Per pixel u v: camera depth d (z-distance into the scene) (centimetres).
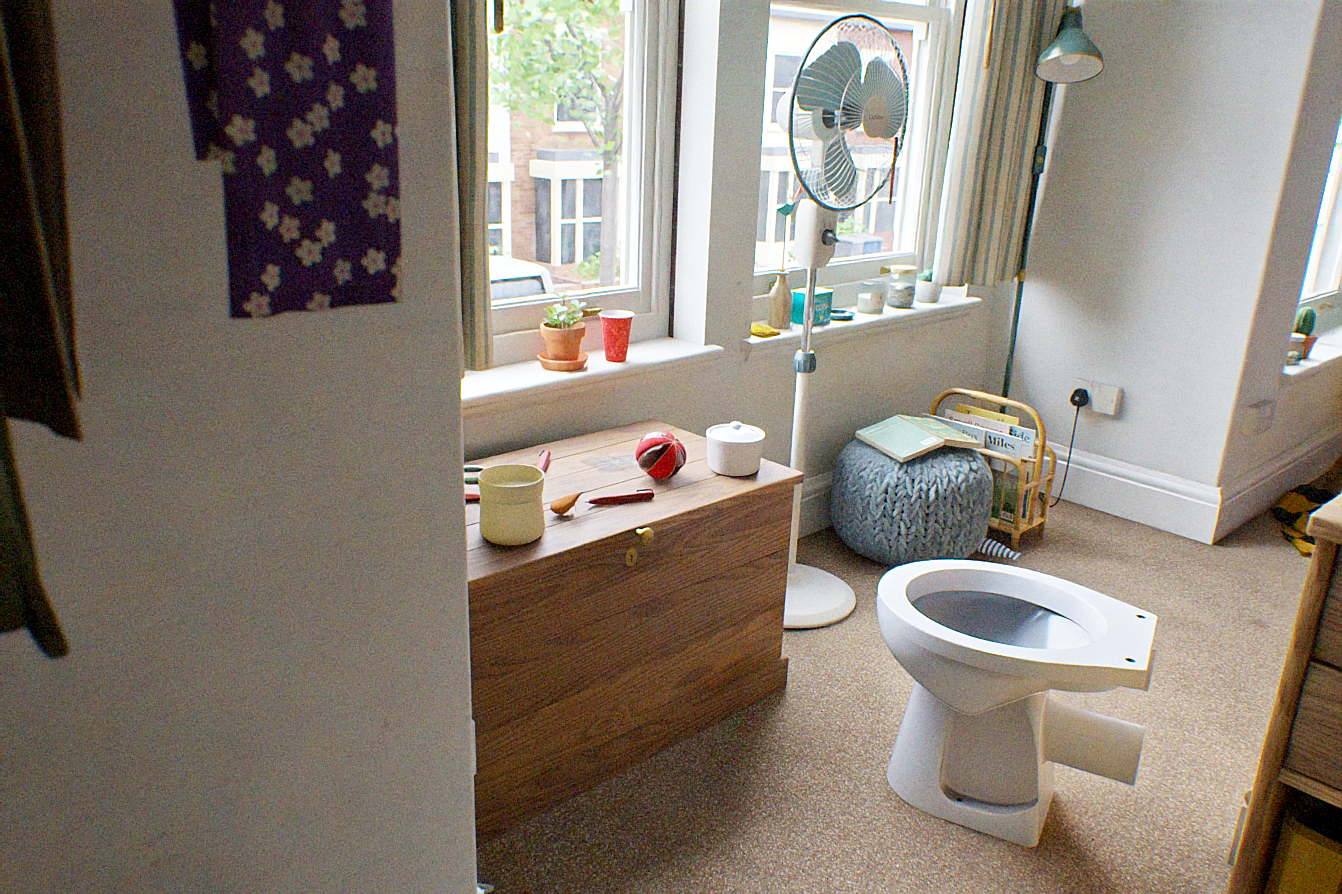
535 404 229.7
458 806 137.4
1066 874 177.2
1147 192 308.6
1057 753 181.6
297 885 123.3
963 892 172.4
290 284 70.3
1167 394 315.9
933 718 188.3
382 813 129.2
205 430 102.0
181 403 99.8
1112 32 306.9
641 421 242.2
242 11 63.2
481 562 168.1
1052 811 192.9
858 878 174.7
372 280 73.9
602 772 195.2
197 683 108.3
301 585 113.5
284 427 107.4
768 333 274.8
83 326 92.3
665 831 184.1
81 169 89.1
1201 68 291.5
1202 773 205.4
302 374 107.3
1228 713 226.2
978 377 357.5
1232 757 210.8
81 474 95.4
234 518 106.3
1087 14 311.1
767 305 294.2
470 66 181.4
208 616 107.2
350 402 111.8
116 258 92.7
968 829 187.3
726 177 252.3
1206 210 297.7
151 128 91.9
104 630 100.4
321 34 66.9
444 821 136.5
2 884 100.1
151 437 98.7
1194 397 310.3
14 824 99.4
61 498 94.8
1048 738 181.7
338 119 69.7
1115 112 310.8
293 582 112.7
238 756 113.7
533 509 173.9
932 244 341.2
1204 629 262.2
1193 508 314.7
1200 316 304.6
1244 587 286.1
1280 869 137.1
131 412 96.9
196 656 107.4
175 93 92.5
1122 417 327.4
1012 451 297.9
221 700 110.6
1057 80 293.1
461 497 124.9
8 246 53.3
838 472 289.6
